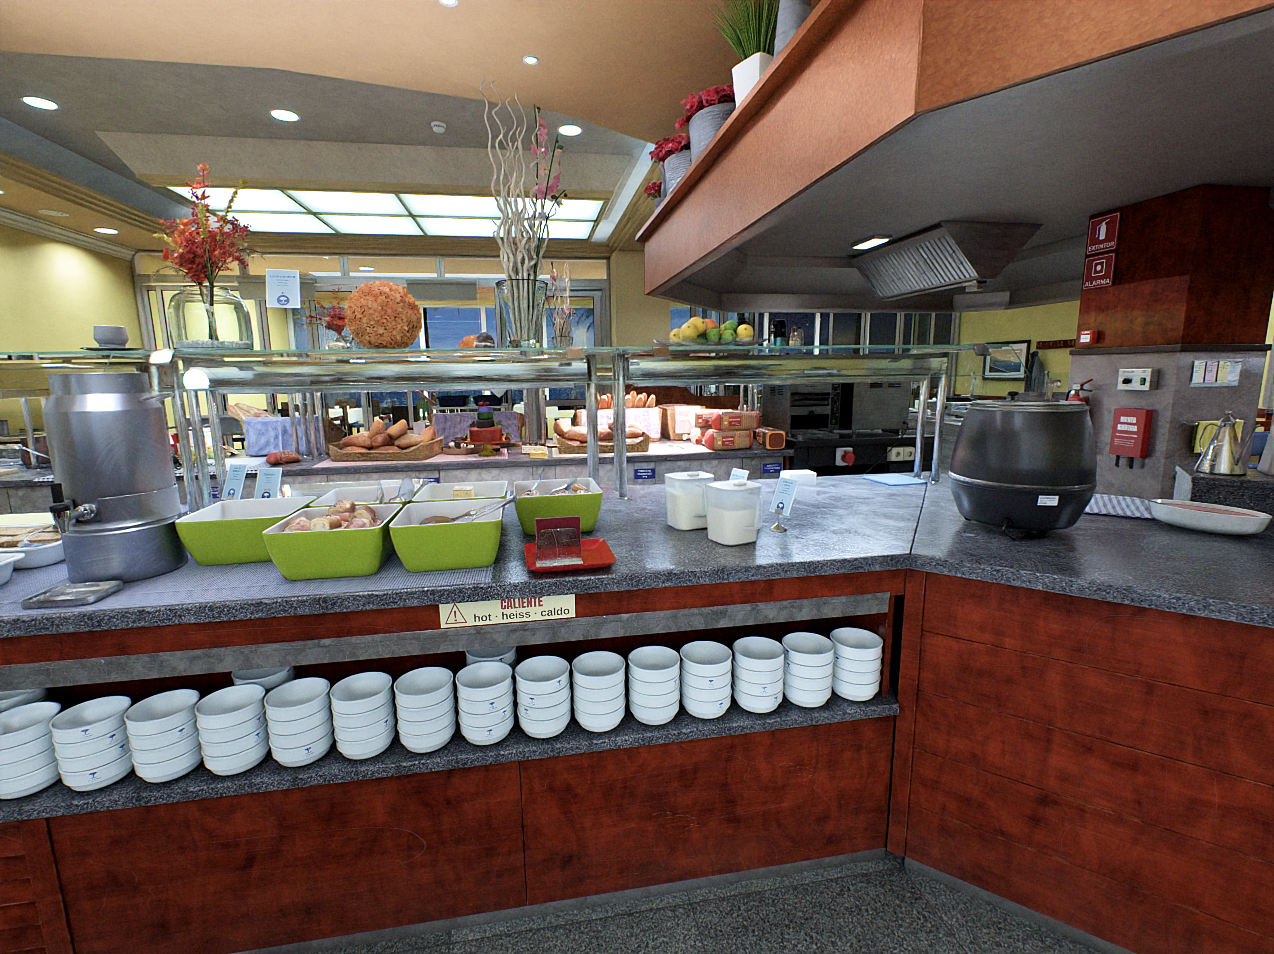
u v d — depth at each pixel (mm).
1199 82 2112
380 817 1362
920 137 2585
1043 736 1365
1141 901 1301
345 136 4795
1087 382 3945
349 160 5007
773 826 1553
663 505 2011
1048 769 1369
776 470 3653
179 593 1247
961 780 1484
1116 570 1305
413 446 3414
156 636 1210
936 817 1533
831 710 1499
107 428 1267
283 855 1337
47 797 1225
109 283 6641
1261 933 1191
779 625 1791
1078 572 1296
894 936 1410
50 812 1206
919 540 1556
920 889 1536
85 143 4845
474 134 4797
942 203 3625
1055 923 1411
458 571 1362
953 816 1508
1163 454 3561
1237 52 1911
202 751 1269
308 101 4176
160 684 1513
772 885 1556
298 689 1378
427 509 1549
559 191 5418
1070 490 1481
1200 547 1460
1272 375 5240
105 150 5000
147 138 4691
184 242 1598
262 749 1308
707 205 2704
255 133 4706
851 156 1526
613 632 1379
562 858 1461
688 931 1431
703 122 2626
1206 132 2569
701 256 2828
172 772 1252
